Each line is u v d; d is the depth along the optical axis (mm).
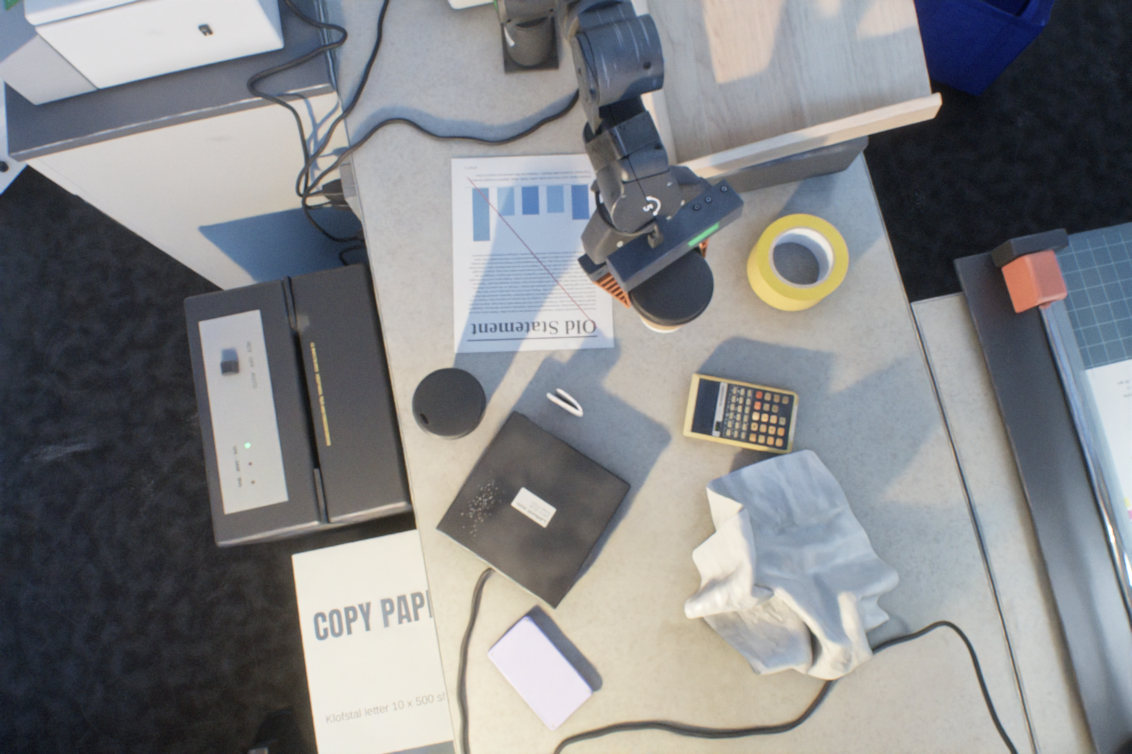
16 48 954
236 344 1271
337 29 1080
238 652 1841
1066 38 2099
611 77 563
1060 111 2060
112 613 1859
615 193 595
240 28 1014
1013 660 959
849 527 976
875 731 944
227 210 1380
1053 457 984
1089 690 933
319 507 1231
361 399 1256
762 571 947
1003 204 2015
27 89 1027
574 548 950
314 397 1257
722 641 965
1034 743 941
